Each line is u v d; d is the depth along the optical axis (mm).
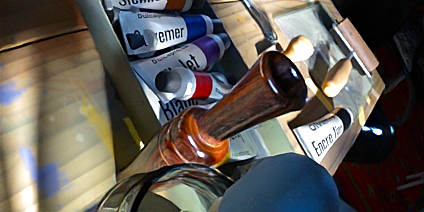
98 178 224
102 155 233
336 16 702
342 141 461
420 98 4222
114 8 268
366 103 586
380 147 1089
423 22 4125
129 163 222
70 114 231
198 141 172
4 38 218
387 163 2434
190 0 311
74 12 271
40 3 252
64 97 233
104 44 259
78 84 246
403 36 2917
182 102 286
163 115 276
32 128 208
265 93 139
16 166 189
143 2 286
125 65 248
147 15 284
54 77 234
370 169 2189
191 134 171
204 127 170
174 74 254
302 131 388
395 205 2236
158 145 185
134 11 279
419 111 3850
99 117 245
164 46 286
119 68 253
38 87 223
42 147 207
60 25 257
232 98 155
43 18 248
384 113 1231
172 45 292
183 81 259
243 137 324
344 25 570
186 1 310
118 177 229
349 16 1162
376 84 675
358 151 1002
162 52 294
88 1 262
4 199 175
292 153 69
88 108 243
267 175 64
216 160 177
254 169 68
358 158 1034
